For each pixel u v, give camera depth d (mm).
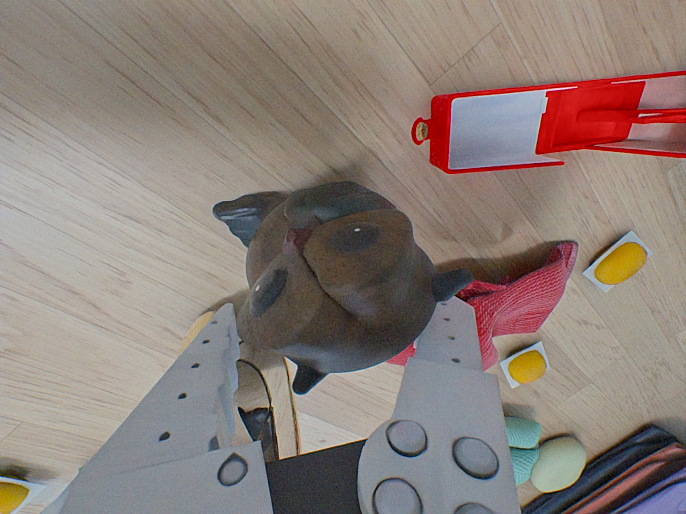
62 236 145
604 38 159
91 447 203
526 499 388
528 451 272
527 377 247
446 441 50
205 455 51
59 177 135
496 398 58
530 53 155
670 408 362
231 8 123
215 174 148
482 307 178
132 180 141
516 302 188
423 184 173
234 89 134
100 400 189
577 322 256
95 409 191
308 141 150
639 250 212
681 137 154
